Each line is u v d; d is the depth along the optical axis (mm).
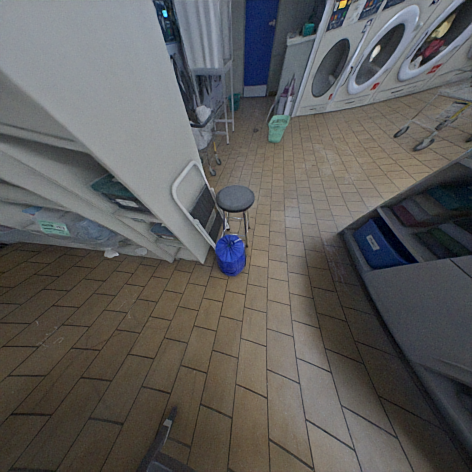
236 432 739
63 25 338
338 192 1776
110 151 389
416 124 2573
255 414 759
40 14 317
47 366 939
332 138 2709
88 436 787
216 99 3668
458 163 793
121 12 436
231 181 2081
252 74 4635
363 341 905
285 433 736
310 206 1652
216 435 739
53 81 317
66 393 868
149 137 496
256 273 1165
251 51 4374
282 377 816
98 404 829
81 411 828
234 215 1621
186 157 723
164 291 1114
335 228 1429
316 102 3397
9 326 1079
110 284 1181
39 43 310
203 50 2073
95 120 364
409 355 811
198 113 1753
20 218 984
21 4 303
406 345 818
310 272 1154
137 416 790
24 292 1201
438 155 2021
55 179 506
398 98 3305
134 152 448
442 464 738
